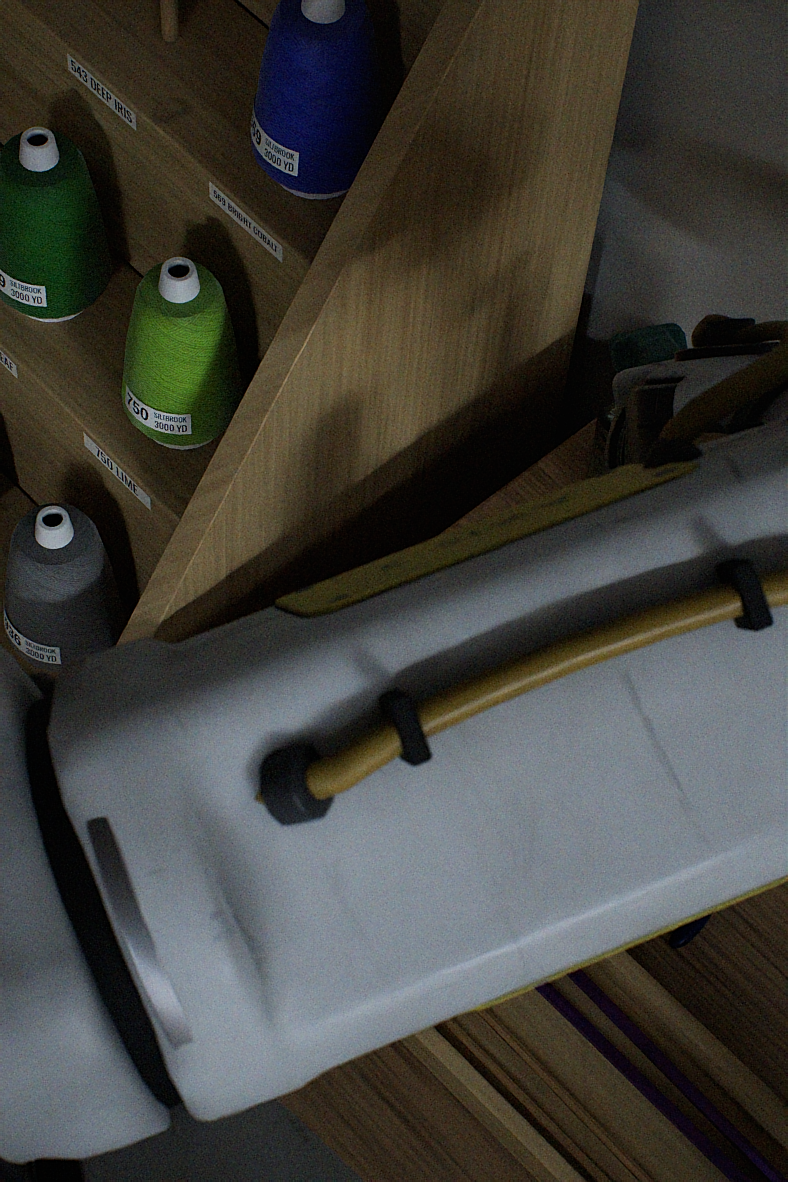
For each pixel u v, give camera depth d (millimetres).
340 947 397
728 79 1068
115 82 1109
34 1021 376
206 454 1149
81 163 1118
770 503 409
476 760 400
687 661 406
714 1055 979
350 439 1138
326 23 1002
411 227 1038
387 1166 968
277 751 393
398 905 398
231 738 392
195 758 390
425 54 975
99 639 1193
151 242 1172
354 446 1146
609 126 1109
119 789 387
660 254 1185
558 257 1166
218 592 1149
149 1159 529
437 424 1198
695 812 407
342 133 1036
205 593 1139
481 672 394
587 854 404
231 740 392
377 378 1114
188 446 1148
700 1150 969
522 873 402
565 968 414
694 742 407
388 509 1226
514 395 1242
